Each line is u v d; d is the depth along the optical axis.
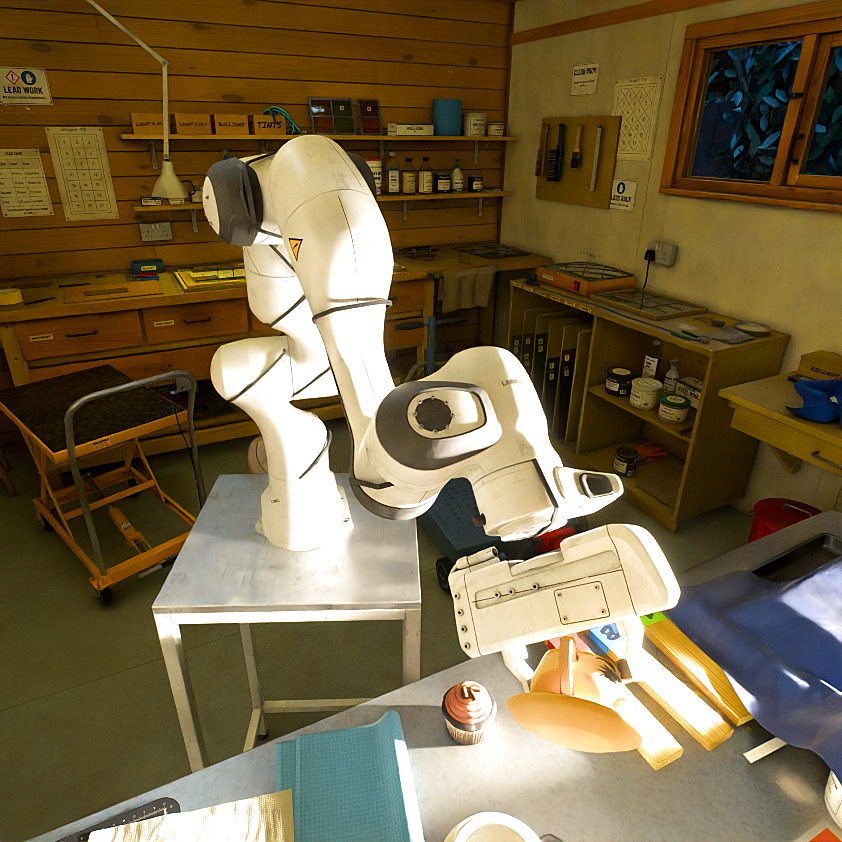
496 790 0.654
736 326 2.417
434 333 2.721
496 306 4.202
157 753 1.634
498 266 3.387
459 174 3.592
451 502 2.455
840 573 0.894
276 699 1.796
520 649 0.536
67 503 2.739
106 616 2.099
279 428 0.993
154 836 0.603
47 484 2.291
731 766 0.680
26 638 2.003
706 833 0.614
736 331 2.343
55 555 2.400
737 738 0.712
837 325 2.196
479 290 3.298
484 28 3.459
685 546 2.484
